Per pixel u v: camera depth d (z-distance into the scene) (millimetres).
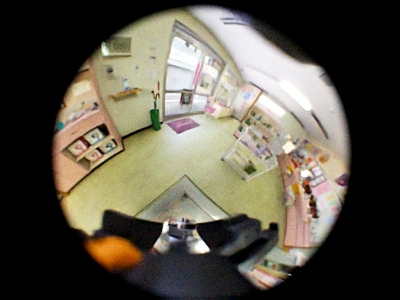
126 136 1028
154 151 1117
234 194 1093
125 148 922
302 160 1566
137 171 822
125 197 557
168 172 999
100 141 451
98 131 374
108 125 462
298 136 1916
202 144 1596
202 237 55
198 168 1205
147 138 1221
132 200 583
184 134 1618
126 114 783
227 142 1990
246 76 1809
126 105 684
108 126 459
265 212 972
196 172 1149
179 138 1491
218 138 1957
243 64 1041
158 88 877
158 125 1345
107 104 406
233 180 1268
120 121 758
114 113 586
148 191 741
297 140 2013
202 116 2605
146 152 1050
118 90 420
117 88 388
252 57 604
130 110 801
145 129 1342
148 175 861
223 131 2343
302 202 669
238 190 1163
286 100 1285
